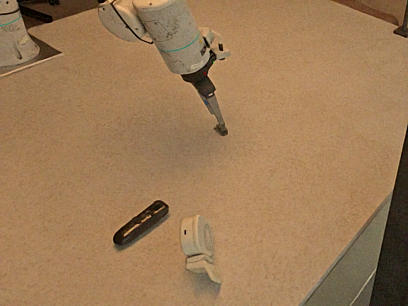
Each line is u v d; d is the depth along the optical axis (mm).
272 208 1136
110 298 938
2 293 936
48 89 1425
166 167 1214
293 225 1102
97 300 933
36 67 1506
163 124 1343
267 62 1650
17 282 954
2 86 1419
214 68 1590
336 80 1599
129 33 1080
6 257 993
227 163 1242
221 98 1462
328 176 1236
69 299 932
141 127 1326
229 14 1909
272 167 1244
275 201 1154
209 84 1167
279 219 1113
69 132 1288
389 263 1059
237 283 978
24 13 3013
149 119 1355
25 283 953
